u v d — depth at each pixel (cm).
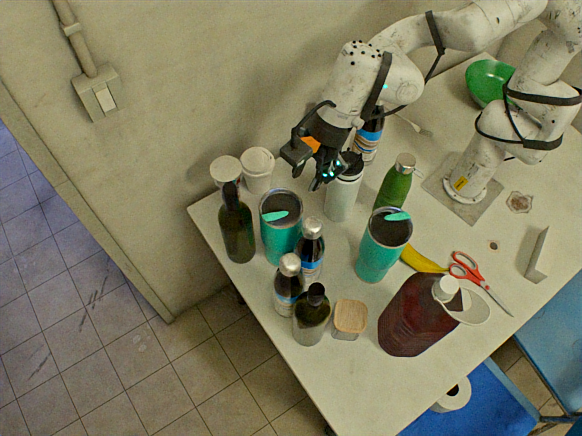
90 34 65.2
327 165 83.9
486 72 139.7
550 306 133.4
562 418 107.5
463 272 109.2
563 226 116.7
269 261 107.7
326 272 108.2
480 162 104.1
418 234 114.0
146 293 141.4
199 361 166.9
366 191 119.9
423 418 116.8
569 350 126.5
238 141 110.8
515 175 124.4
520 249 112.8
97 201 96.0
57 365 163.5
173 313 170.6
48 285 179.1
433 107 135.9
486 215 117.5
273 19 85.8
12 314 172.3
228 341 171.1
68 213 196.0
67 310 174.3
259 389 162.7
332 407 93.1
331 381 95.8
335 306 94.4
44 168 78.2
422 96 138.0
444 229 115.0
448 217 116.8
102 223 102.9
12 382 159.1
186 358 167.3
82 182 88.7
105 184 93.5
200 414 157.6
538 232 115.5
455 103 137.2
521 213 118.2
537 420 116.7
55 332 169.7
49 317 172.5
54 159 78.2
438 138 129.9
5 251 185.8
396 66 68.5
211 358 167.7
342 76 69.0
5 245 187.2
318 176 84.1
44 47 62.0
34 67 63.4
